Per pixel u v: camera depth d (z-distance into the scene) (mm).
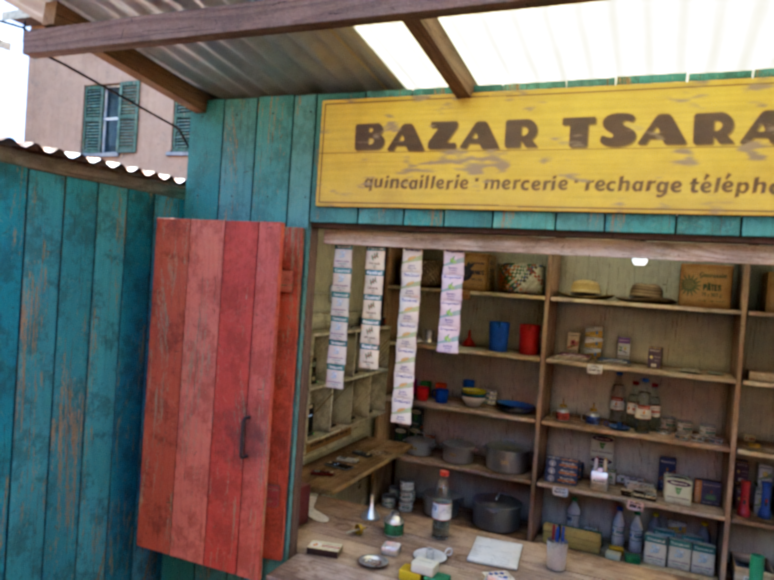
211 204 2261
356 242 2115
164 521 2092
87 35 1654
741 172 1600
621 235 1745
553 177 1781
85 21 1788
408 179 1950
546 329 3519
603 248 1811
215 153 2257
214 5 1657
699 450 3511
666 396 3578
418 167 1938
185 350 2064
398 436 4069
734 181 1606
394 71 1949
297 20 1407
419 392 3852
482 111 1862
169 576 2319
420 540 2366
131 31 1595
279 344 2094
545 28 1606
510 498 3783
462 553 2277
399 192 1961
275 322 1935
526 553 2314
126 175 2210
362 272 3666
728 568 3381
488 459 3710
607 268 3708
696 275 3275
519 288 3612
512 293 3638
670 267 3577
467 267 3747
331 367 2184
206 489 2026
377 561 2161
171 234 2092
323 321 3257
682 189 1652
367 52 1818
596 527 3718
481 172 1861
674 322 3566
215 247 2021
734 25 1479
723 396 3468
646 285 3400
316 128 2097
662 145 1672
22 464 1901
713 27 1515
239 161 2215
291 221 2130
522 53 1753
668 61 1701
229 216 2229
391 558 2194
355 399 3606
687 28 1509
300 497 2407
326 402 3165
